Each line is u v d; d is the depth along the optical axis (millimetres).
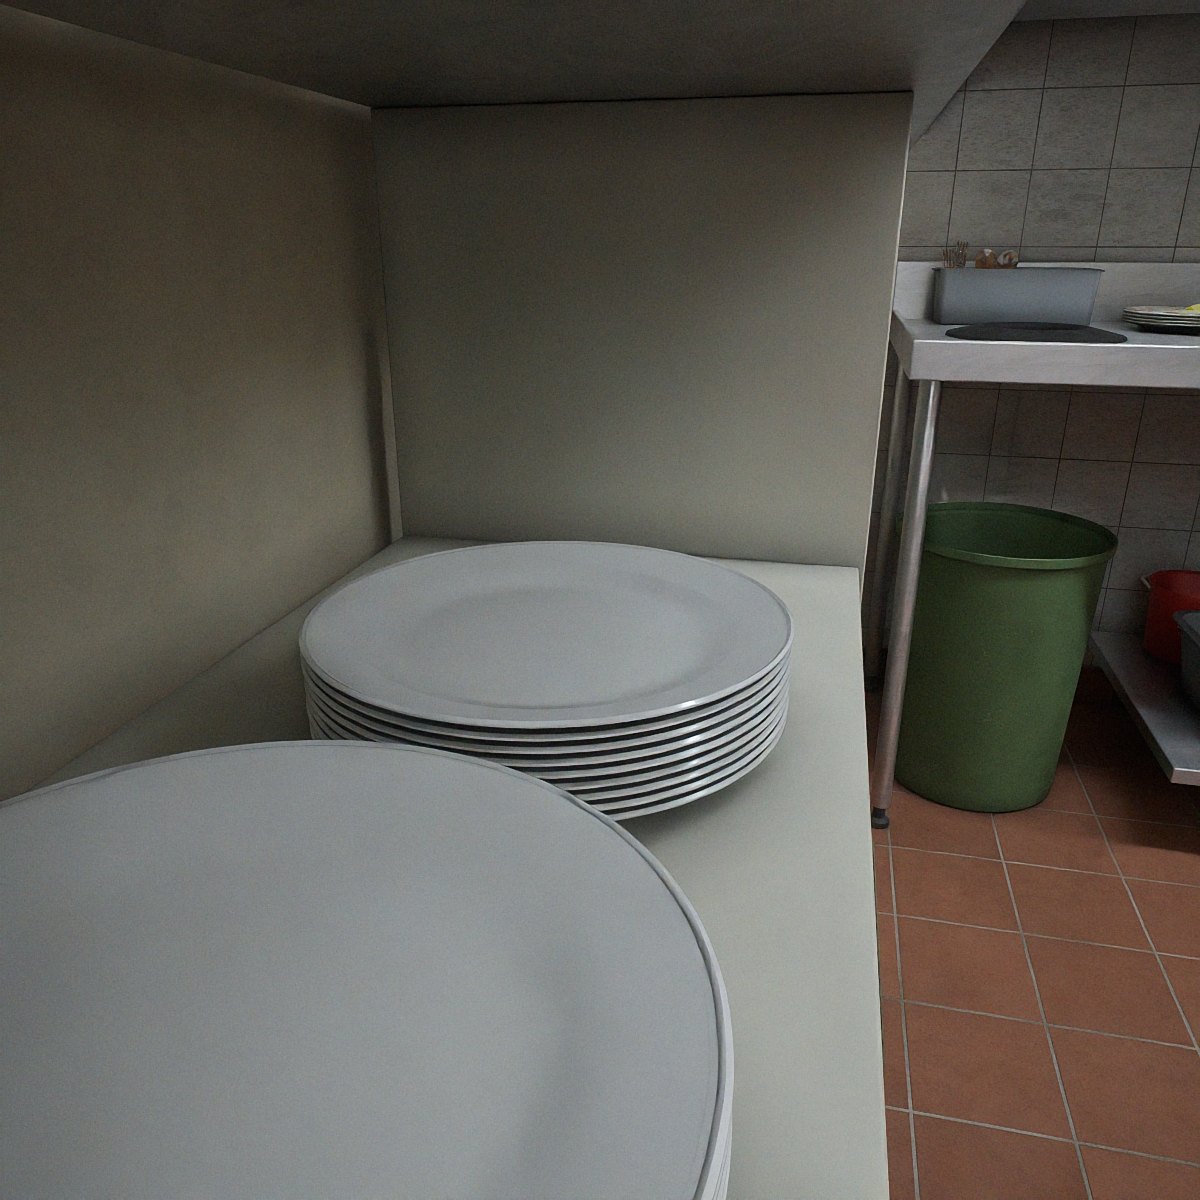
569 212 724
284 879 284
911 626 1704
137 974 247
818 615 669
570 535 816
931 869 1730
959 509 2045
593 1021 225
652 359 748
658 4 409
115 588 533
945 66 556
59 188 473
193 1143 201
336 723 430
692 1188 177
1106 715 2289
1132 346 1436
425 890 279
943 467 2233
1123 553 2208
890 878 1706
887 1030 1378
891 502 2229
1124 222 1981
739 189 692
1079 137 1948
